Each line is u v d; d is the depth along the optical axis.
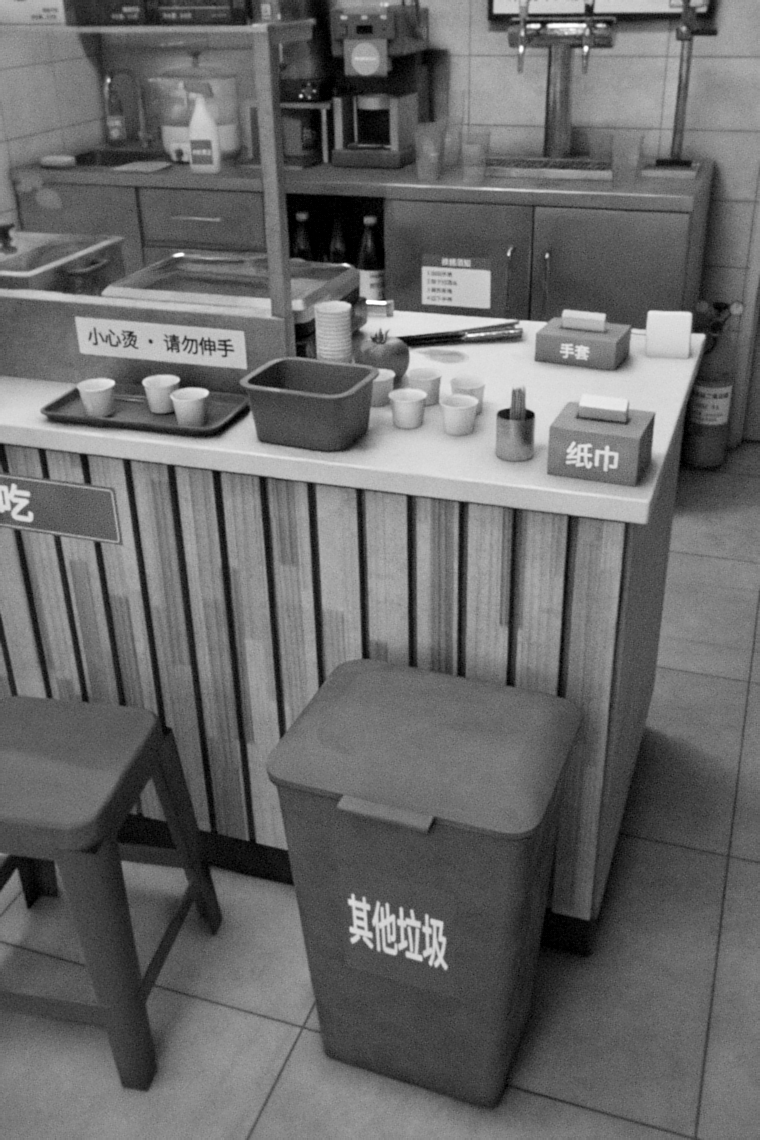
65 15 1.682
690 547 3.181
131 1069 1.672
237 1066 1.720
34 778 1.594
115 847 1.572
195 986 1.856
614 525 1.487
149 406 1.754
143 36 3.828
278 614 1.742
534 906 1.563
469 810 1.358
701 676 2.616
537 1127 1.620
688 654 2.699
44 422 1.735
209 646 1.819
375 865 1.467
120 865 1.588
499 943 1.455
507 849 1.365
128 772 1.613
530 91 3.500
